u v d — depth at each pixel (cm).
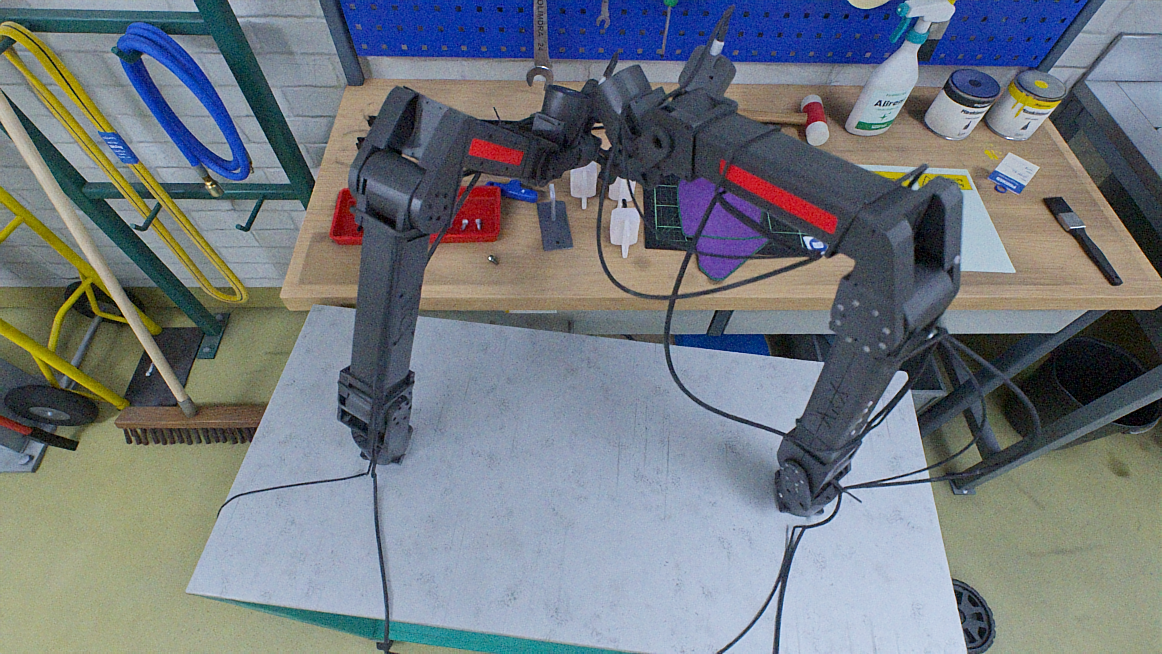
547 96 77.0
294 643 138.6
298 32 111.6
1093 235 101.4
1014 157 111.6
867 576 69.3
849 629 66.2
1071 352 167.1
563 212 99.7
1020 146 113.7
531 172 73.7
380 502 72.2
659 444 77.5
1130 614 148.0
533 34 108.2
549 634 64.9
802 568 69.6
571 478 74.6
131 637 138.2
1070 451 171.6
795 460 64.7
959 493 163.0
